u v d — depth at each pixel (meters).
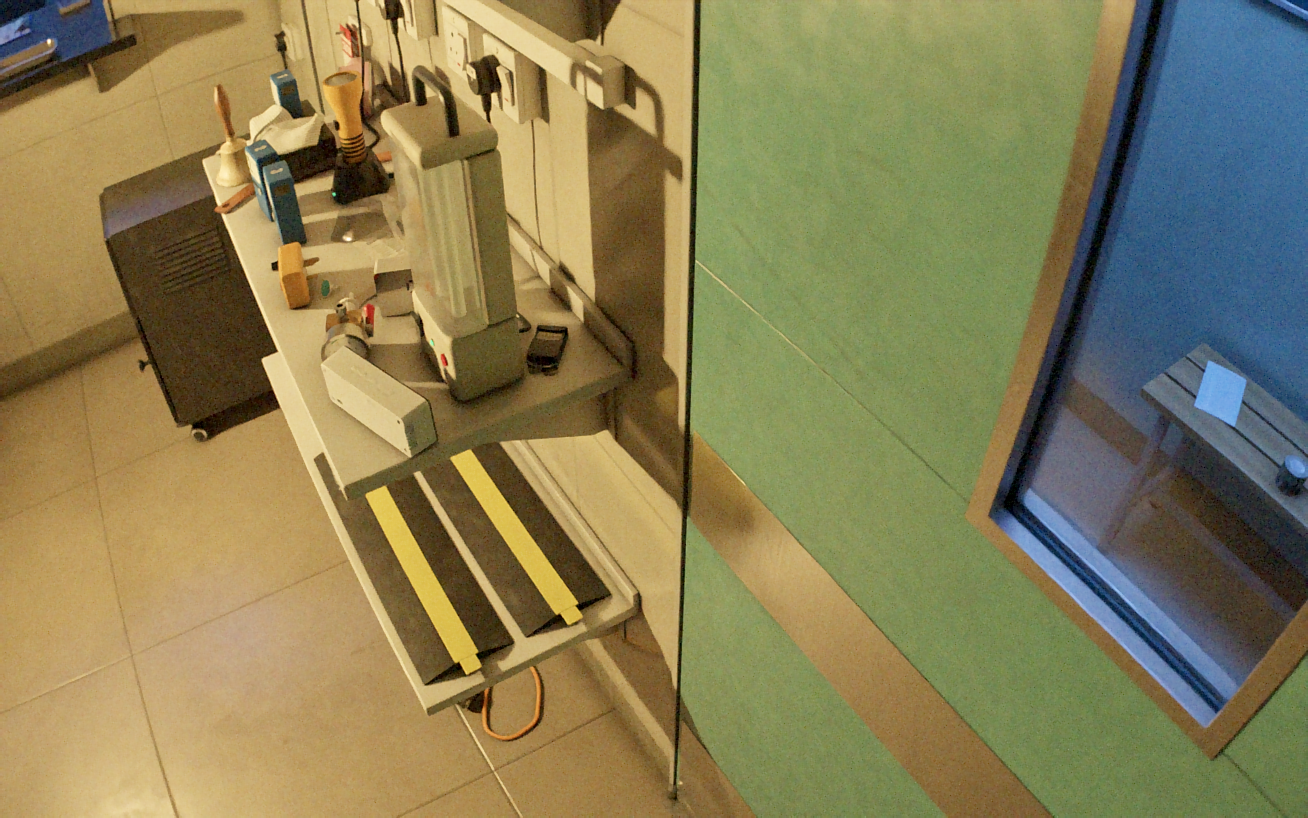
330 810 1.538
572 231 1.046
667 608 1.240
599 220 0.974
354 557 1.391
